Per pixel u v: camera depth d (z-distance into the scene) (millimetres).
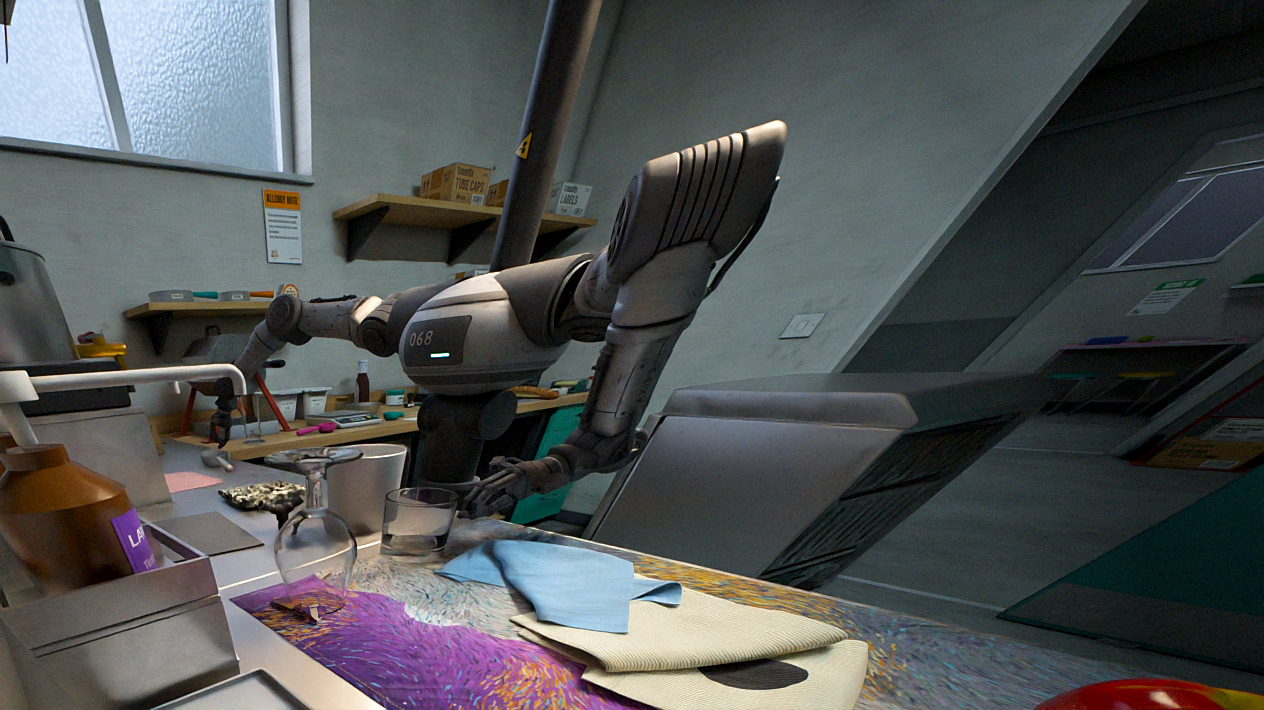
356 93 1343
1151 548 1296
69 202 1186
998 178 1270
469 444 754
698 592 376
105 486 223
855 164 1374
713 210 301
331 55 1260
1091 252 2884
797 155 1444
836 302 1531
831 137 1382
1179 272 3924
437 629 384
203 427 1527
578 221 1804
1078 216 2865
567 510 2630
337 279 1668
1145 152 2638
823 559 1524
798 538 1310
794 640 296
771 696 270
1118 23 1049
